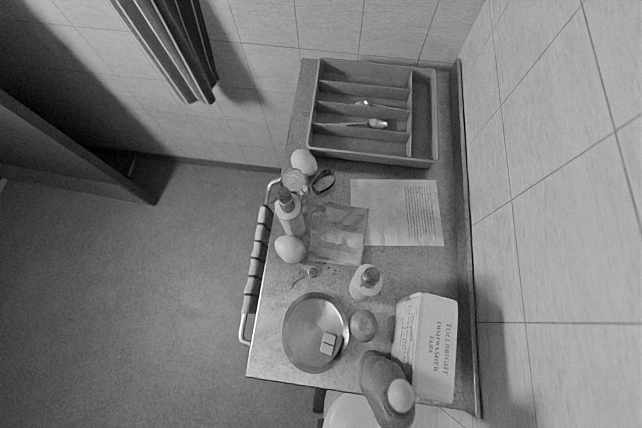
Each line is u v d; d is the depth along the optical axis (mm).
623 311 299
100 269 1542
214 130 1380
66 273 1536
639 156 298
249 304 692
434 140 747
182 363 1392
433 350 458
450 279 665
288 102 1131
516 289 476
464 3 715
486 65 662
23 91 1292
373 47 860
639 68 307
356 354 614
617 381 298
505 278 509
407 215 717
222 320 1456
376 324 600
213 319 1458
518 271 475
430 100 815
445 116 814
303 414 1321
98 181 1412
